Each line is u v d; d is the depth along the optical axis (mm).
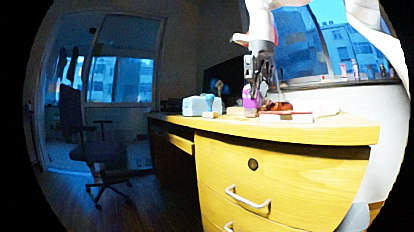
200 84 1649
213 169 318
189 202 843
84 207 297
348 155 91
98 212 359
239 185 247
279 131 168
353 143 79
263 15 266
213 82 1169
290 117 179
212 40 1461
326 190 106
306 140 135
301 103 253
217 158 306
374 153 234
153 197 831
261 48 286
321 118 197
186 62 1643
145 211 618
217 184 305
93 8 665
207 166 340
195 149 388
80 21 929
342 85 479
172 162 1104
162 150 1053
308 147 146
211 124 291
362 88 356
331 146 122
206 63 1551
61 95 365
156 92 1464
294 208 141
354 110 412
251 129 208
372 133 55
